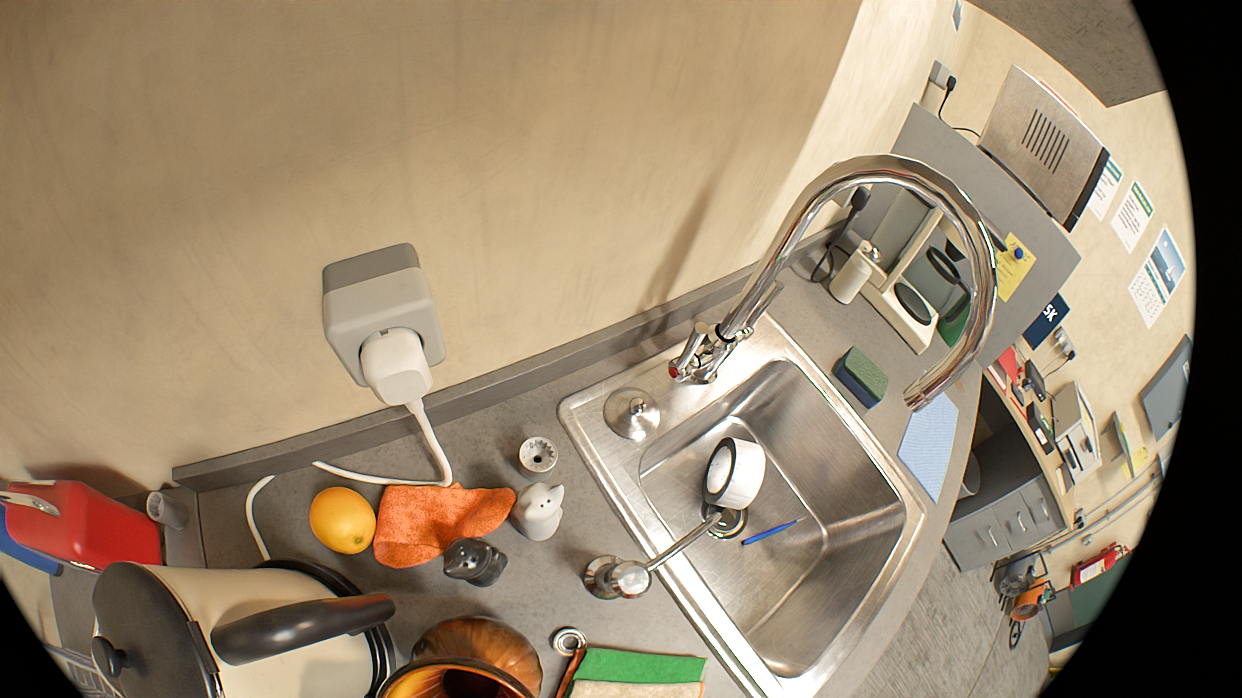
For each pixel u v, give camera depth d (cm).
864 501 35.8
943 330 54.6
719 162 31.7
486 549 19.6
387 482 30.0
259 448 25.3
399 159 17.4
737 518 44.8
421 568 25.1
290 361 22.0
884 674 39.3
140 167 8.6
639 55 19.8
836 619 21.4
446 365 32.3
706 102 25.4
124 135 7.2
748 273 53.0
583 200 26.6
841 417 40.4
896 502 30.6
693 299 47.4
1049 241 27.9
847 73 32.2
